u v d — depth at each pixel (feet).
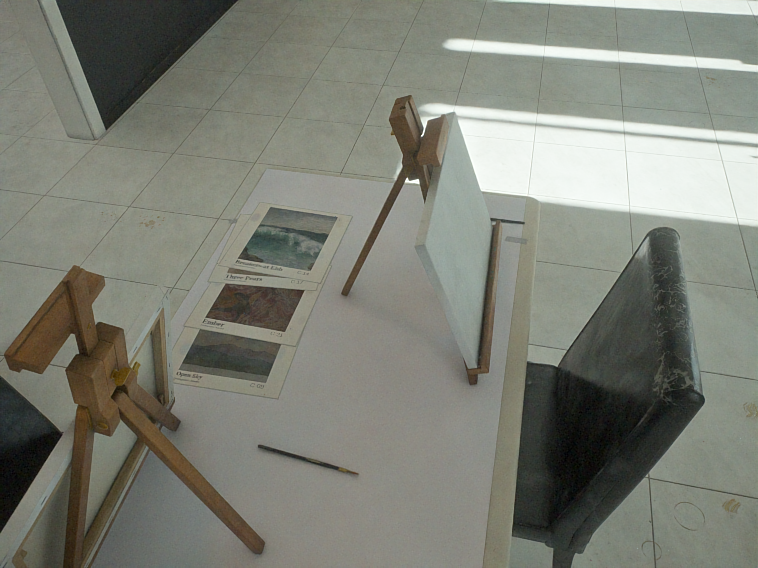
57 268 8.425
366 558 3.191
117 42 10.930
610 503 3.763
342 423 3.760
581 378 4.381
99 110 10.722
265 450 3.646
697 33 13.017
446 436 3.677
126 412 2.412
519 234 4.946
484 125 10.694
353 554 3.208
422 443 3.647
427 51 12.775
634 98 11.197
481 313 3.994
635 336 3.627
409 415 3.786
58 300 2.092
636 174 9.569
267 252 4.870
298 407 3.851
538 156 9.987
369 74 12.134
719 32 13.021
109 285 8.163
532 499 4.283
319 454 3.618
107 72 10.784
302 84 11.922
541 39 13.024
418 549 3.213
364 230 5.034
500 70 12.099
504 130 10.563
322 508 3.386
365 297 4.502
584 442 3.971
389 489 3.452
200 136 10.700
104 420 2.296
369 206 5.254
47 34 9.406
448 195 3.637
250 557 3.212
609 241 8.498
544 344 7.261
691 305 7.628
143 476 3.548
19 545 2.154
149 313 2.827
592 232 8.640
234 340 4.248
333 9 14.463
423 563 3.164
